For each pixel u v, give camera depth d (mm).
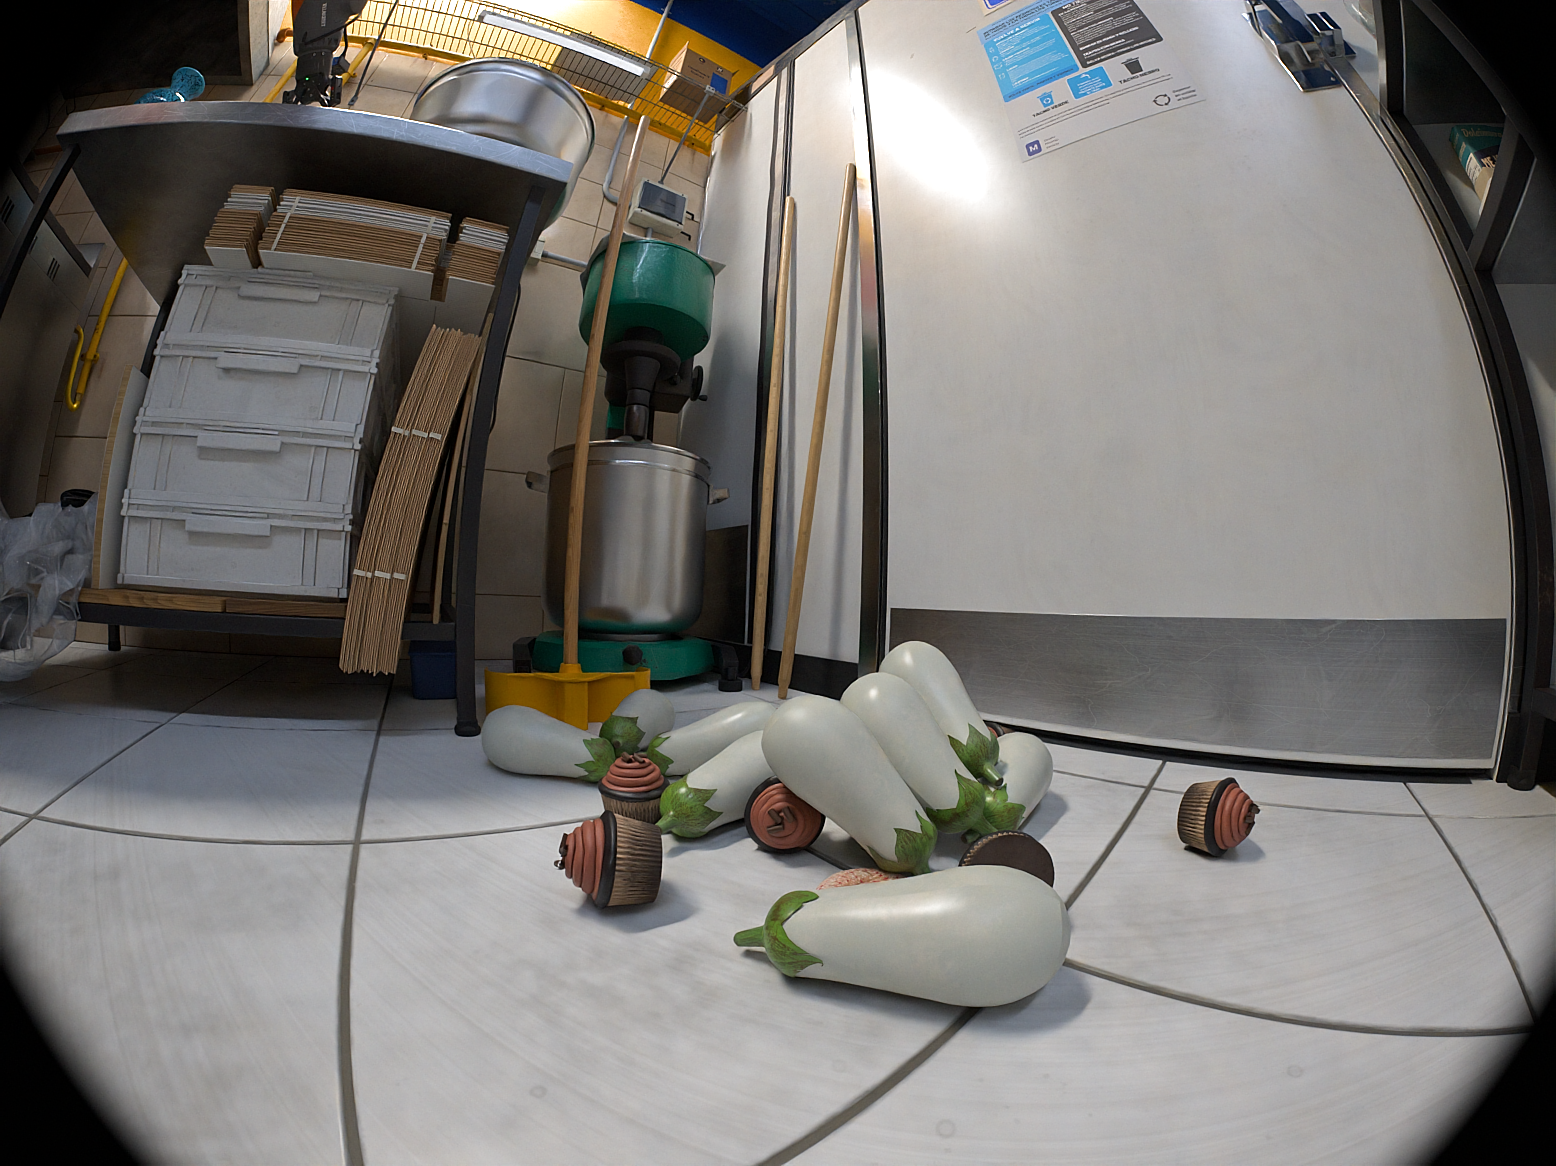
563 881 296
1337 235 306
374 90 802
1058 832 379
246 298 401
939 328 844
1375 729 308
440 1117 90
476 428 598
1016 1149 96
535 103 617
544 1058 140
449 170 534
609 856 263
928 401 864
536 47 1130
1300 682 397
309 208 406
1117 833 357
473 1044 136
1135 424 583
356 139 400
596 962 217
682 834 377
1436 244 187
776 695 1032
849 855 368
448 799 389
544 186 624
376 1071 98
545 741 471
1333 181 283
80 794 118
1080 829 378
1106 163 560
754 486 1256
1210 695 489
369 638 481
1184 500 531
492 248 608
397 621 508
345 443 534
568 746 474
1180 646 528
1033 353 703
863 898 217
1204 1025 127
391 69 812
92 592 241
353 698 654
